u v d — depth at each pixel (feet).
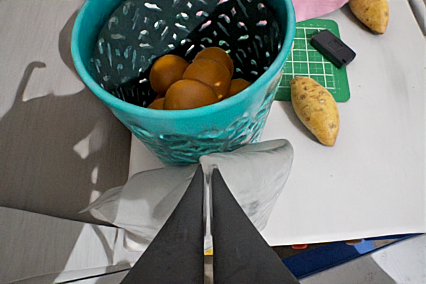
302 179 1.192
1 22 0.922
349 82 1.372
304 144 1.255
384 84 1.356
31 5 1.072
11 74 0.947
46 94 1.162
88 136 1.530
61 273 1.150
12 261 0.852
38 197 1.062
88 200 1.480
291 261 3.004
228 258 0.298
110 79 0.769
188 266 0.290
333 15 1.559
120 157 1.981
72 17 1.401
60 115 1.266
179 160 0.813
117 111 0.553
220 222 0.348
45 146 1.137
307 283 1.584
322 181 1.183
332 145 1.183
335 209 1.133
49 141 1.168
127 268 1.946
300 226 1.116
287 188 1.180
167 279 0.274
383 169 1.185
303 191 1.171
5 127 0.908
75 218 1.332
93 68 0.650
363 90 1.349
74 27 0.605
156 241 0.322
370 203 1.131
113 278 1.704
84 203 1.434
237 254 0.301
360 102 1.323
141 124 0.567
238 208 0.371
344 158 1.217
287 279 0.272
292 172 1.207
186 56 1.095
